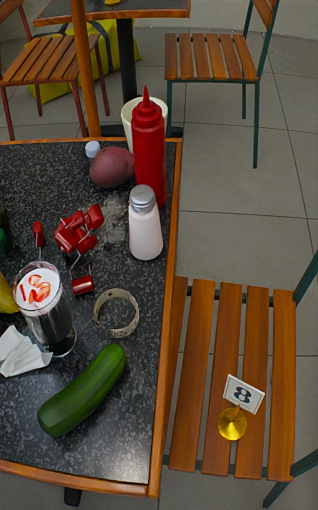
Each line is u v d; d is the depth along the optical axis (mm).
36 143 841
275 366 850
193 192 1814
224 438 766
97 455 476
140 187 585
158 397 522
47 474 460
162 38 2772
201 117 2149
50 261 655
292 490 1084
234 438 758
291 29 2797
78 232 641
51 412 454
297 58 2598
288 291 958
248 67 1589
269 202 1770
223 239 1655
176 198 727
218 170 1895
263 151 1975
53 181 766
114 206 720
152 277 631
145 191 580
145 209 579
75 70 1619
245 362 860
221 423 776
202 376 846
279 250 1615
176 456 749
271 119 2138
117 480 458
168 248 664
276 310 930
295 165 1913
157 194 684
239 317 924
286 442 751
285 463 726
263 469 738
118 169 698
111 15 1292
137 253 637
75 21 963
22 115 2257
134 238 619
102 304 606
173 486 1118
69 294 617
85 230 673
